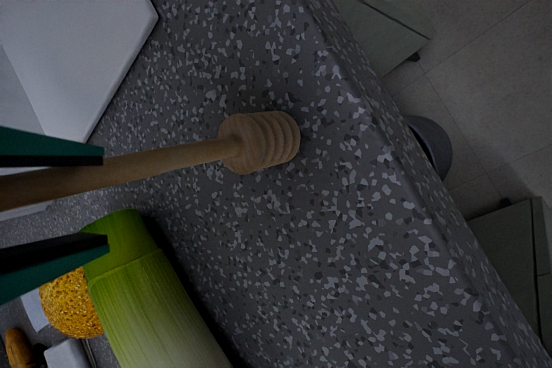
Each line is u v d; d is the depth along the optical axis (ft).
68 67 0.678
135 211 0.615
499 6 2.576
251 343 0.564
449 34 2.795
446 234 0.361
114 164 0.249
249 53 0.435
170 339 0.527
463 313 0.351
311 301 0.467
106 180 0.244
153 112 0.580
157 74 0.552
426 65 2.944
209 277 0.591
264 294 0.519
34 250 0.187
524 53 2.551
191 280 0.626
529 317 1.182
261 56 0.426
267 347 0.543
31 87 0.801
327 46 0.379
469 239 0.407
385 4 1.648
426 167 0.418
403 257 0.375
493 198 2.873
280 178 0.451
